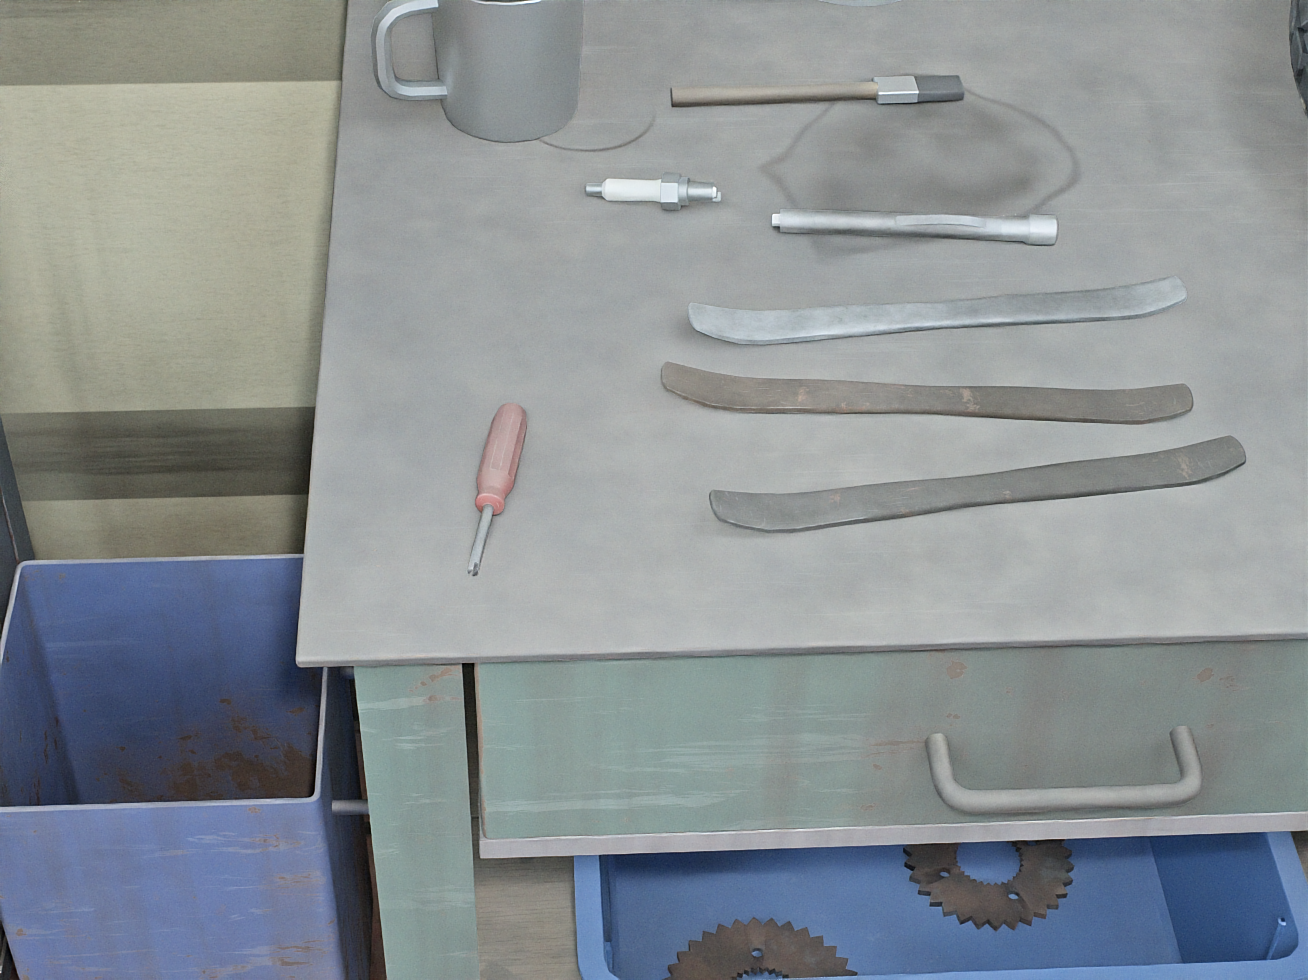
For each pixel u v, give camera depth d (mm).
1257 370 1029
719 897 1627
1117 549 941
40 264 1598
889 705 966
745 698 957
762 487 964
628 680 944
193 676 1622
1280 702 980
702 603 913
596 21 1236
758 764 988
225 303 1632
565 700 951
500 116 1135
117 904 1450
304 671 1625
